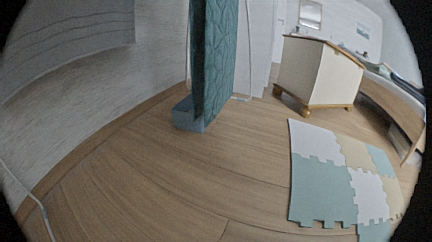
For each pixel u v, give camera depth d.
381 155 0.288
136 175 0.347
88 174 0.311
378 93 0.502
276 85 0.854
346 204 0.197
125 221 0.222
